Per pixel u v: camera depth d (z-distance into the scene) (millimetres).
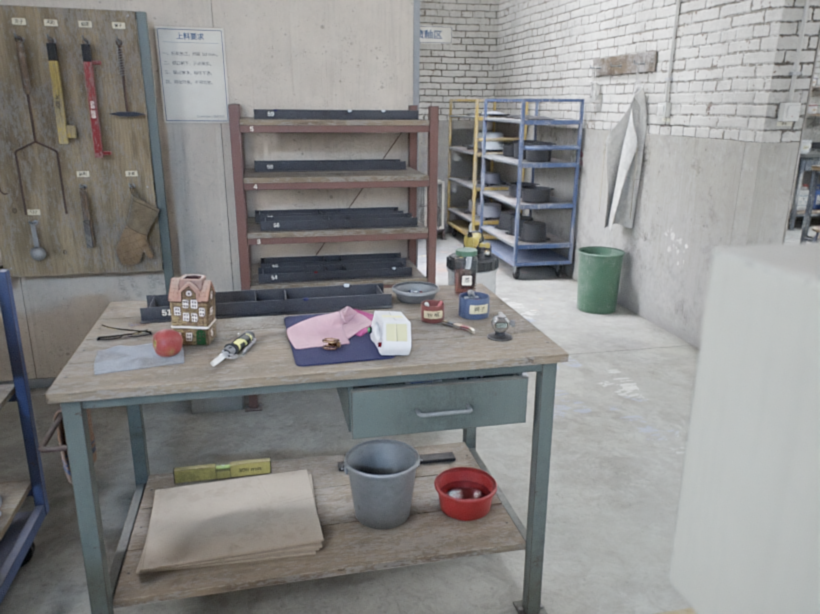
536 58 6137
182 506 2018
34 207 3045
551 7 5781
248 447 2874
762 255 482
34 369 3427
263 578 1762
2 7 2812
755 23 3480
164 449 2856
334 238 3079
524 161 5468
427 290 2203
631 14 4585
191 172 3321
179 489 2105
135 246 3117
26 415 2065
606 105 4966
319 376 1580
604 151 4593
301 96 3330
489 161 7437
